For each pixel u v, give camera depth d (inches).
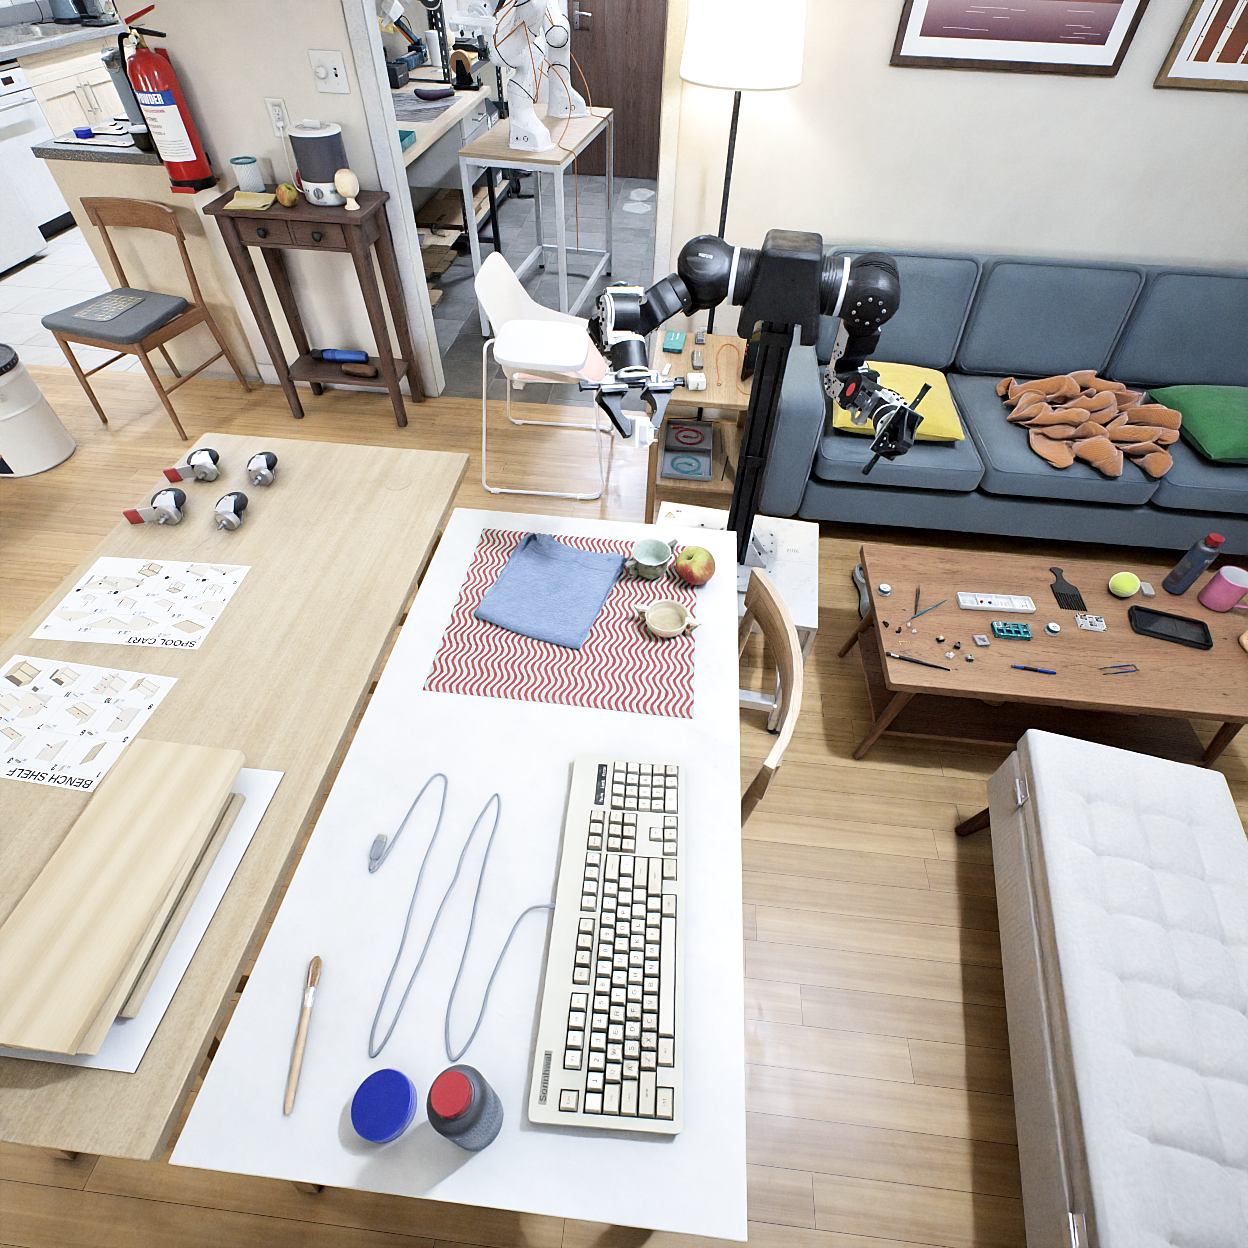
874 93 87.32
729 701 43.71
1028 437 89.54
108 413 119.08
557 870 35.94
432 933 33.53
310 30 88.35
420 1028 30.85
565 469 111.37
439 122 122.29
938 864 67.61
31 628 46.31
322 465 59.92
